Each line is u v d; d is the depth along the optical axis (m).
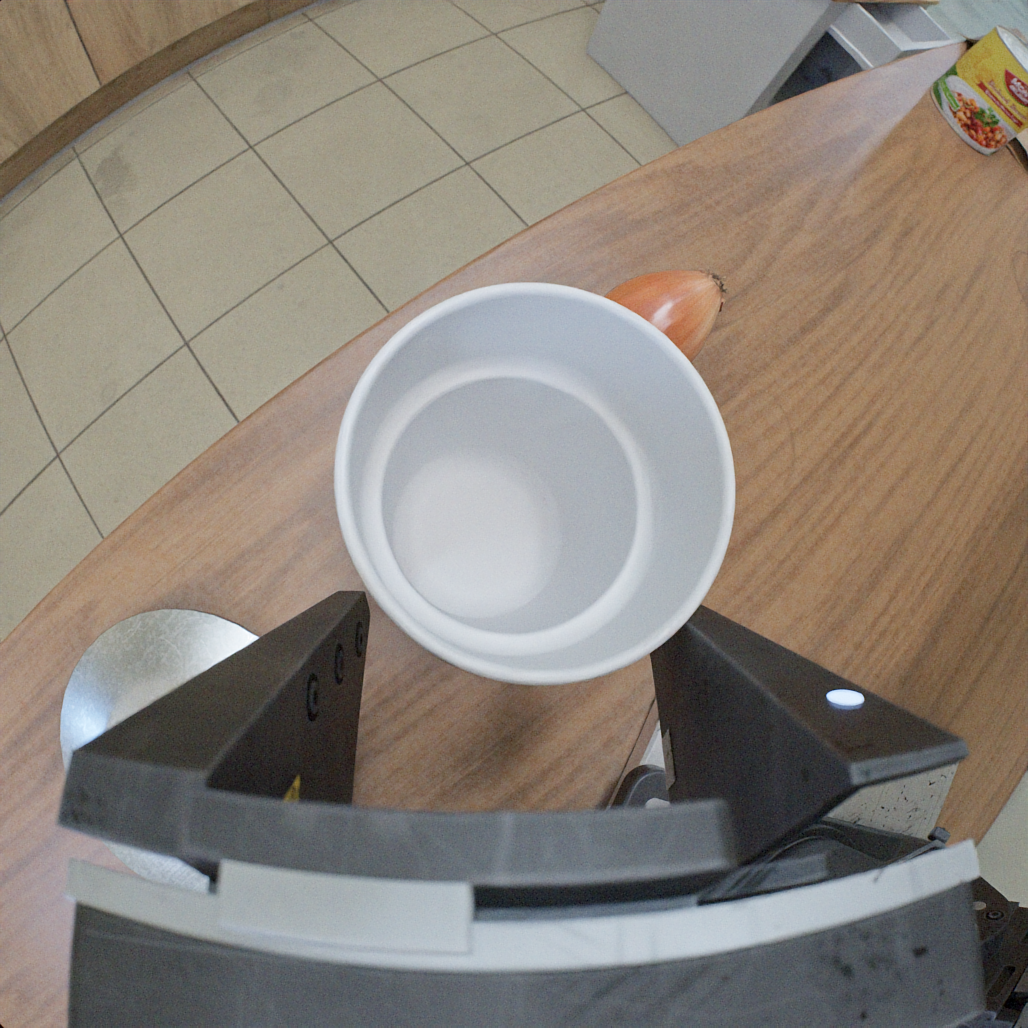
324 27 1.095
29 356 0.907
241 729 0.070
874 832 0.230
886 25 0.794
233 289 0.991
